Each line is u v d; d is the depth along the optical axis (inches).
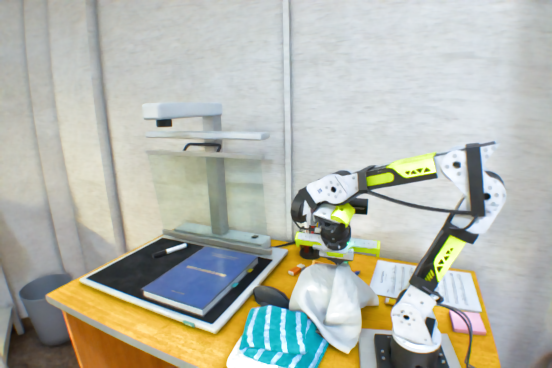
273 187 47.72
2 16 54.06
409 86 36.59
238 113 47.14
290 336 24.73
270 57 42.91
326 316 27.95
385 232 42.14
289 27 40.52
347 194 22.03
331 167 43.11
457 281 35.49
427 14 33.78
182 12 46.94
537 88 30.87
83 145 61.20
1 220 61.76
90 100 57.17
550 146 31.61
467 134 35.17
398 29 35.49
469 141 35.25
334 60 39.48
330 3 37.90
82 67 56.13
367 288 30.59
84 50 54.89
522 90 31.59
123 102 56.71
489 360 23.51
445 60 34.24
